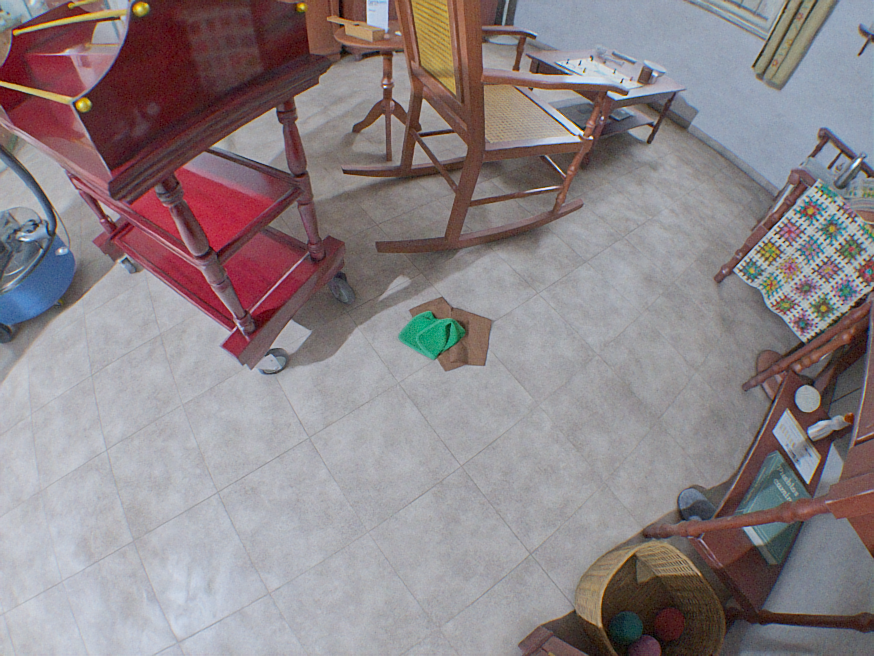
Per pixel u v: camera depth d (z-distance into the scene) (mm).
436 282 1283
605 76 1516
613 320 1249
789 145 1710
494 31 1118
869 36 890
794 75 1444
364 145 1730
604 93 958
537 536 865
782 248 1062
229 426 966
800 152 1666
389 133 1618
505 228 1386
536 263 1365
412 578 799
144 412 957
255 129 1807
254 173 825
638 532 867
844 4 946
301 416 1002
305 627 713
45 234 912
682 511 878
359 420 1009
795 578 600
